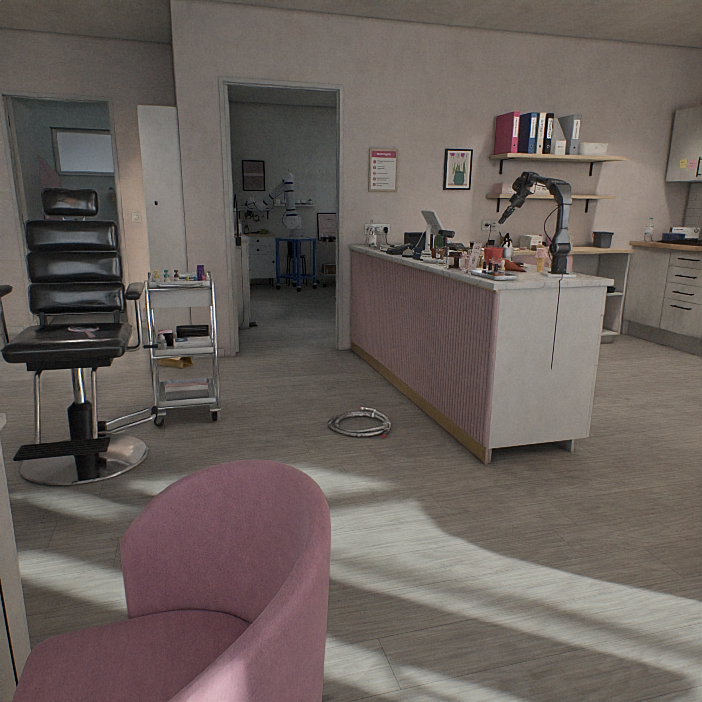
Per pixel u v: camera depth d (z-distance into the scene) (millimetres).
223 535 1112
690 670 1634
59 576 2001
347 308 5005
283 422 3398
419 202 4949
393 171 4807
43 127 7747
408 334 3732
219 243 4580
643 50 5172
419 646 1700
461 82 4795
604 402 3805
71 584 1960
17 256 5373
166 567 1131
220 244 4584
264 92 7589
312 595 742
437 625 1785
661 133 5428
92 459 2805
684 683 1590
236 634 1072
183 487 1105
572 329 2817
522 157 4815
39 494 2550
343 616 1818
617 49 5102
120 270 2974
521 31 4808
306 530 874
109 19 4629
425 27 4609
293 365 4580
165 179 4379
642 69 5214
